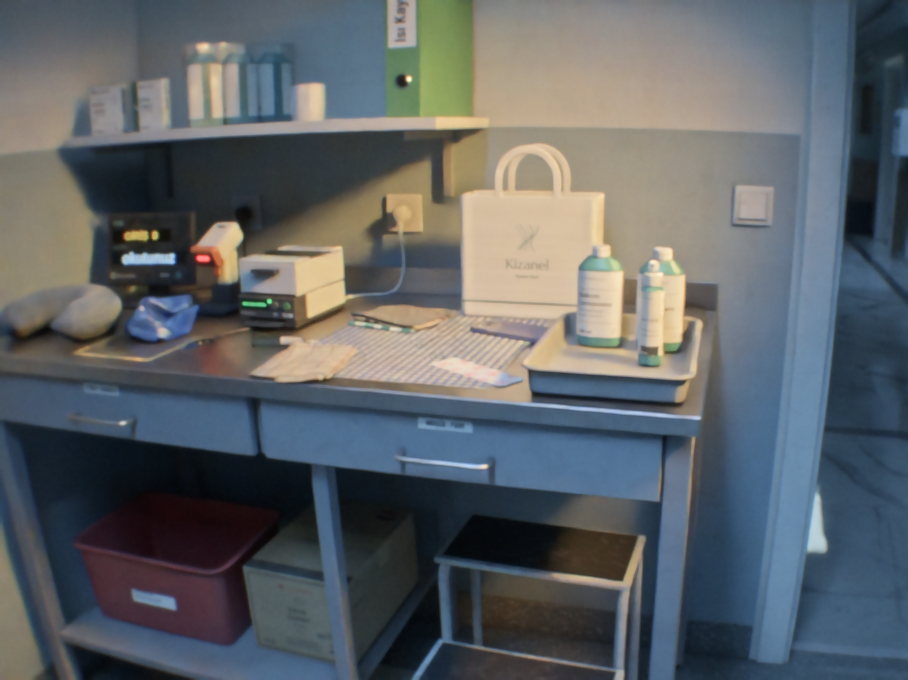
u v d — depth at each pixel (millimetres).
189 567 1538
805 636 2021
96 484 1830
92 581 1638
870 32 8664
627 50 1584
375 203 1804
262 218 1878
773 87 1542
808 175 1566
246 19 1740
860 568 2337
